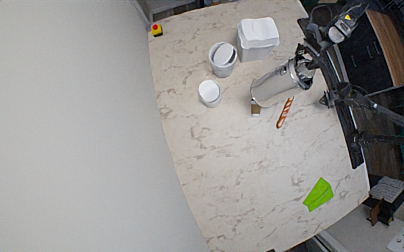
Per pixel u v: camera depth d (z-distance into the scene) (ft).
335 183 3.013
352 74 6.215
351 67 6.211
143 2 5.269
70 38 0.876
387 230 2.487
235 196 2.746
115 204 0.945
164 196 1.883
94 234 0.595
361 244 2.583
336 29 1.366
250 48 2.671
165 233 1.431
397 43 4.517
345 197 2.960
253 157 2.954
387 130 6.684
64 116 0.734
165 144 2.715
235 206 2.699
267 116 3.158
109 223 0.773
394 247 1.914
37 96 0.527
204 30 3.403
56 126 0.641
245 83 3.248
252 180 2.854
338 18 1.371
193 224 2.358
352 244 2.747
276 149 3.038
